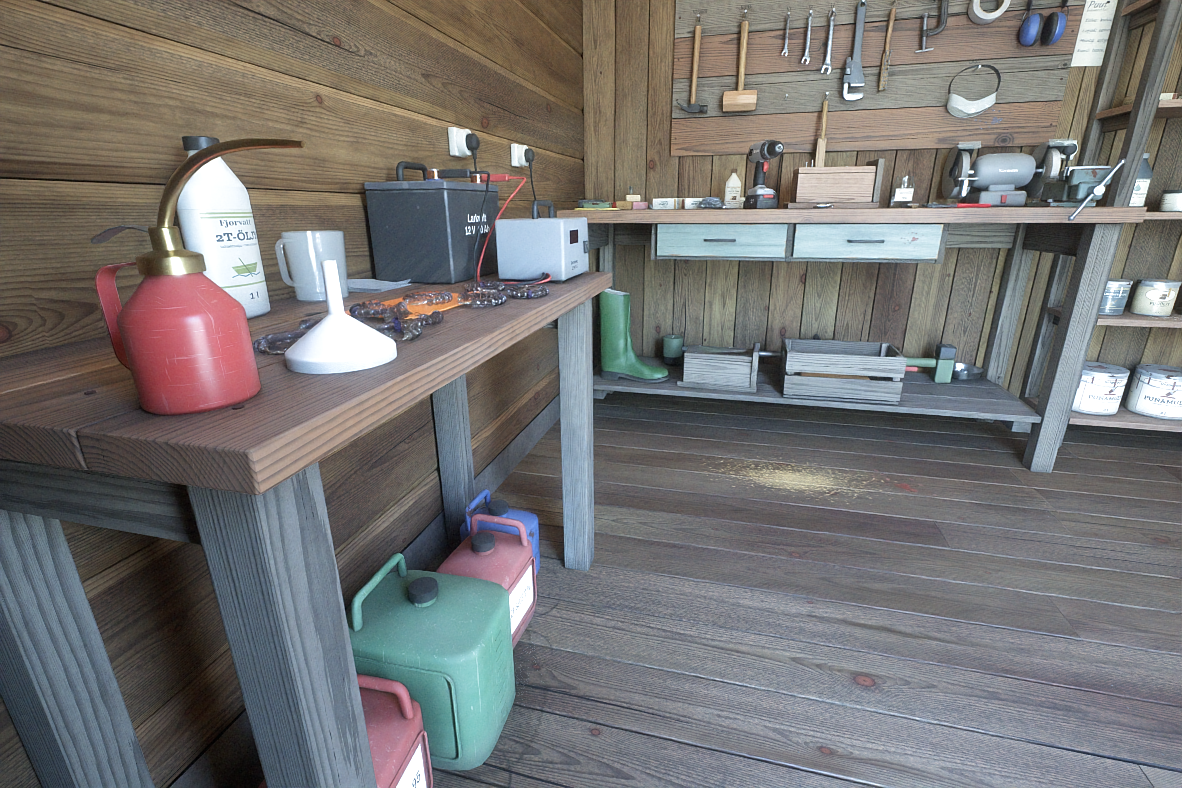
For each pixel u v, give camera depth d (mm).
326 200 1020
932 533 1602
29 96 588
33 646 563
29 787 634
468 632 906
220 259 717
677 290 2654
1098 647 1187
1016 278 2221
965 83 2115
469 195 1128
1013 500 1777
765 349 2634
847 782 913
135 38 686
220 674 871
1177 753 957
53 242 619
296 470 384
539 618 1283
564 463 1362
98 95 650
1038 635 1221
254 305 766
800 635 1226
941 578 1409
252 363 442
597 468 2017
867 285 2436
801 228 1894
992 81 2092
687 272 2616
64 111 619
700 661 1158
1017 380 2401
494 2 1600
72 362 552
